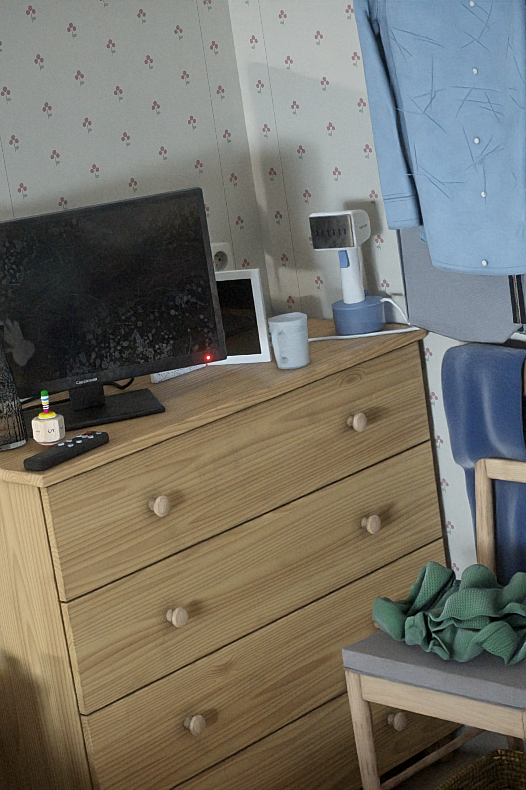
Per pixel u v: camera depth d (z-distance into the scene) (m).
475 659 3.401
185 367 3.566
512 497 3.734
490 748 4.058
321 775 3.768
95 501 3.323
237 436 3.544
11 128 3.657
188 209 3.505
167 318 3.537
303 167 3.993
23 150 3.680
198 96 3.976
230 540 3.551
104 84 3.803
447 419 3.761
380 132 3.559
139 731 3.432
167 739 3.480
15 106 3.659
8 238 3.442
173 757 3.493
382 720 3.880
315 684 3.737
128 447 3.349
